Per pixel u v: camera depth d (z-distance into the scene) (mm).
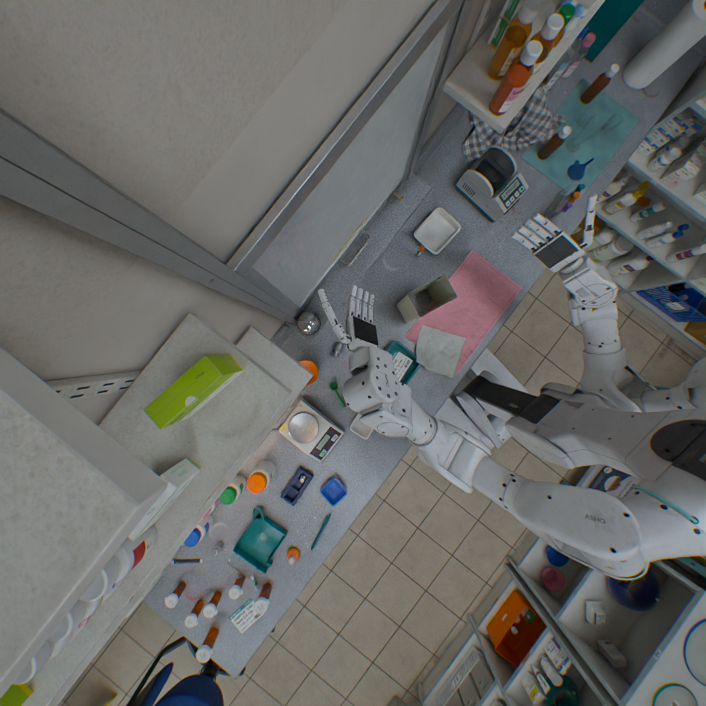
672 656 1061
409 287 996
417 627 1815
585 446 680
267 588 955
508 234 1003
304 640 1812
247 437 373
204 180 276
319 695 1799
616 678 1246
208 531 962
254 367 377
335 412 978
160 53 182
